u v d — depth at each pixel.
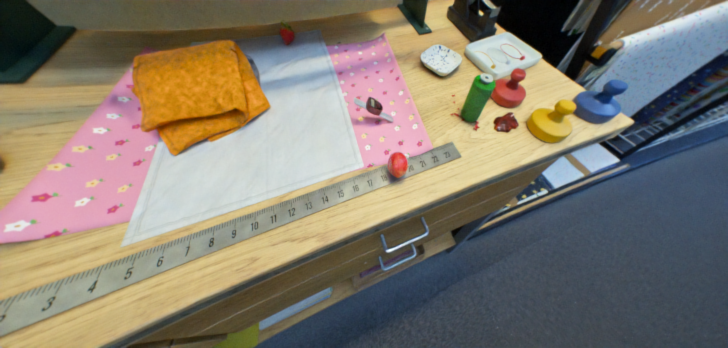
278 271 0.261
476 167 0.332
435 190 0.308
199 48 0.347
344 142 0.351
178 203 0.285
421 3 0.545
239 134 0.353
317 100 0.406
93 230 0.268
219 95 0.330
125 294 0.234
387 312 0.993
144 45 0.472
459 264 1.116
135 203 0.286
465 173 0.325
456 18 0.572
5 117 0.352
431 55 0.490
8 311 0.229
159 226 0.270
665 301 1.085
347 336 0.942
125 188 0.297
